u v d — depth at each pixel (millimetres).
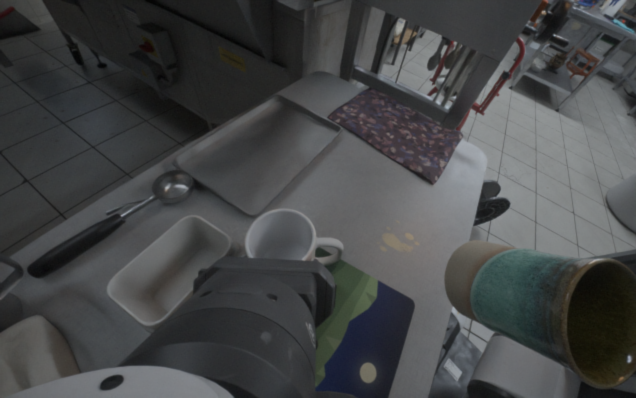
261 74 802
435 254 424
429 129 647
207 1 719
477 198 531
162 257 301
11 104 1288
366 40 996
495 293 174
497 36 532
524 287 155
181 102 1210
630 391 323
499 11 503
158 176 377
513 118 2370
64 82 1477
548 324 133
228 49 804
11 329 230
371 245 411
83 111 1364
